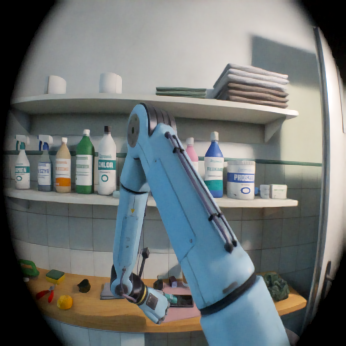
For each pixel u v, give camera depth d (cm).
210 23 93.7
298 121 99.6
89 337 60.7
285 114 74.9
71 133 86.1
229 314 17.2
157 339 91.7
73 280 81.1
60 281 76.7
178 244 23.5
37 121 84.0
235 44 95.2
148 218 90.6
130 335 62.4
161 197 27.0
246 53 95.9
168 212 25.5
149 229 90.7
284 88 72.3
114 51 88.7
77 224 87.0
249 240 96.2
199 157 92.7
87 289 73.4
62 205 86.1
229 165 82.3
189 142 80.7
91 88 87.8
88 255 87.6
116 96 67.0
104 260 88.5
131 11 89.3
